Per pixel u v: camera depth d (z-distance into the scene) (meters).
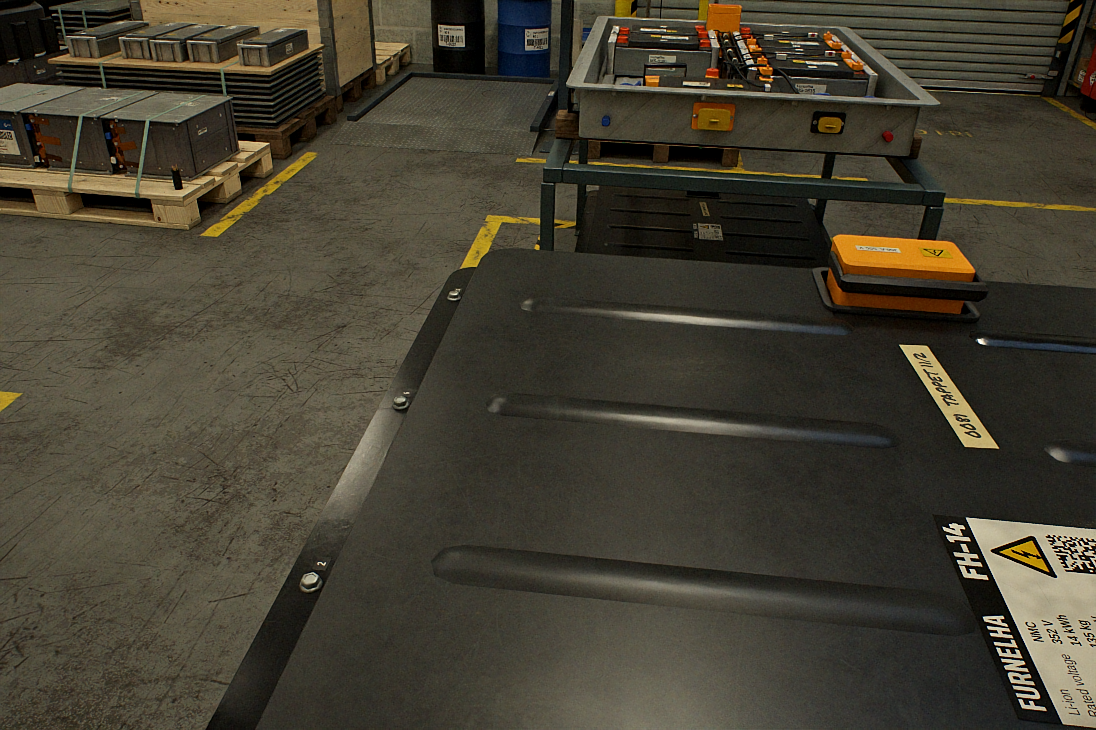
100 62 4.213
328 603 0.456
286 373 2.511
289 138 4.369
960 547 0.506
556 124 2.359
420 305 2.925
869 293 0.759
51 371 2.487
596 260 0.870
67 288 2.970
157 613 1.697
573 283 0.820
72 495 2.005
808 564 0.491
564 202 3.879
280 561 1.833
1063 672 0.428
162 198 3.417
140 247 3.302
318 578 0.525
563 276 0.833
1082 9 5.860
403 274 3.145
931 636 0.446
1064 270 3.338
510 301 0.782
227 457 2.149
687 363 0.690
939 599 0.465
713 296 0.802
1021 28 5.911
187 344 2.647
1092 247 3.560
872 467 0.574
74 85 4.316
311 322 2.796
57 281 3.017
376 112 5.039
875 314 0.776
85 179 3.547
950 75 6.113
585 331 0.734
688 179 2.118
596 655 0.430
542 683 0.414
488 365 0.679
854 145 2.104
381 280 3.094
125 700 1.519
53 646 1.619
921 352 0.716
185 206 3.428
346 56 5.209
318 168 4.222
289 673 0.416
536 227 3.597
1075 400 0.656
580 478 0.556
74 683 1.548
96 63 4.216
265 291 2.990
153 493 2.019
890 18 5.988
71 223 3.501
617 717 0.399
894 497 0.547
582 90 2.120
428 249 3.358
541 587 0.468
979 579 0.483
